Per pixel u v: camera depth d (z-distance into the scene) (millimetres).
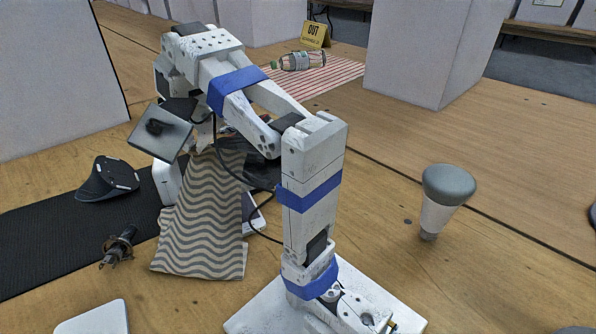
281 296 385
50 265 436
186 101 302
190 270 408
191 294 403
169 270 415
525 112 826
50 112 664
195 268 409
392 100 891
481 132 740
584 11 1566
